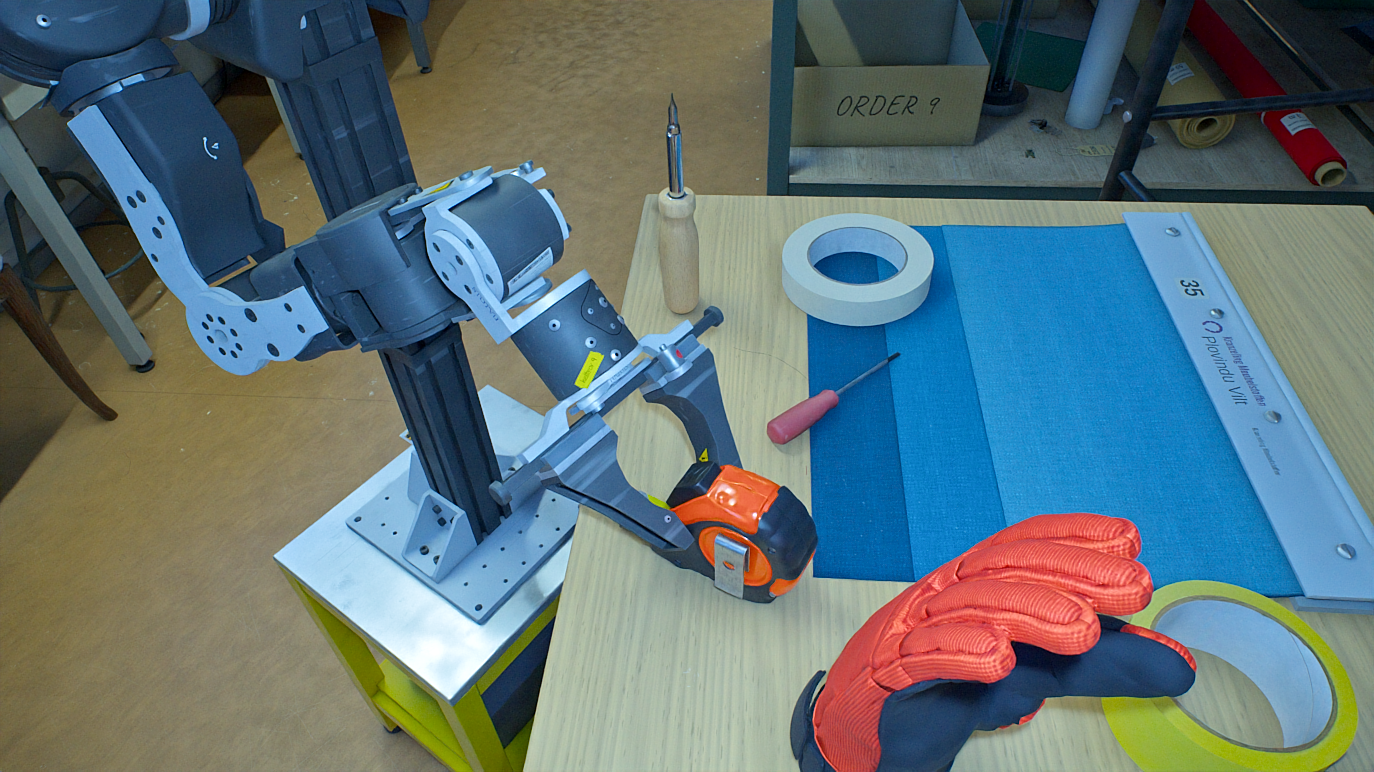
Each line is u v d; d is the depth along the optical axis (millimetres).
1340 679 415
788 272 692
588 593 517
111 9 493
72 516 1716
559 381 468
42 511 1727
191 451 1830
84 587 1597
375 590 1022
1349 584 486
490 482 1034
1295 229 753
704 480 475
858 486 566
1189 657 329
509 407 1229
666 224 639
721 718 460
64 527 1697
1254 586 499
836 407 617
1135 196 1136
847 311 669
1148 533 529
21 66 515
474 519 1023
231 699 1432
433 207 444
